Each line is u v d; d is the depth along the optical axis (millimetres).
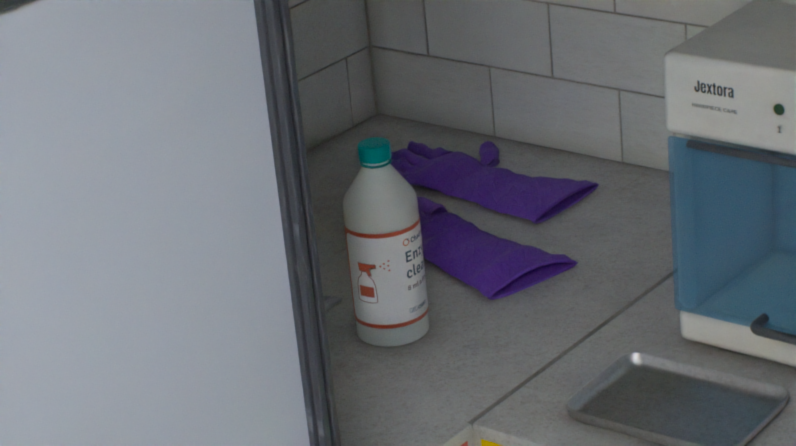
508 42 2658
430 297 2316
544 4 2597
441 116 2780
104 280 1538
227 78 1607
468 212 2521
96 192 1514
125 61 1514
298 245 1690
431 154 2682
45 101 1457
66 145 1481
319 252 2454
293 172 1662
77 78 1478
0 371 1469
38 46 1442
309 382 1751
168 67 1552
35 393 1502
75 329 1523
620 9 2527
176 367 1621
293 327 1732
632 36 2531
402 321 2201
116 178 1528
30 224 1467
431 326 2251
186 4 1555
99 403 1558
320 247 2467
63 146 1479
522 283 2326
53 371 1512
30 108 1446
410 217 2167
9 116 1432
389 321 2199
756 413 2011
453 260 2368
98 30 1486
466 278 2331
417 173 2613
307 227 1694
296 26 2686
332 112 2778
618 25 2538
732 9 2425
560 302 2275
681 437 1983
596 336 2195
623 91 2572
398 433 2045
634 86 2558
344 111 2798
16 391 1486
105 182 1520
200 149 1597
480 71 2706
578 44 2588
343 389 2139
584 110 2622
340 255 2441
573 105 2630
